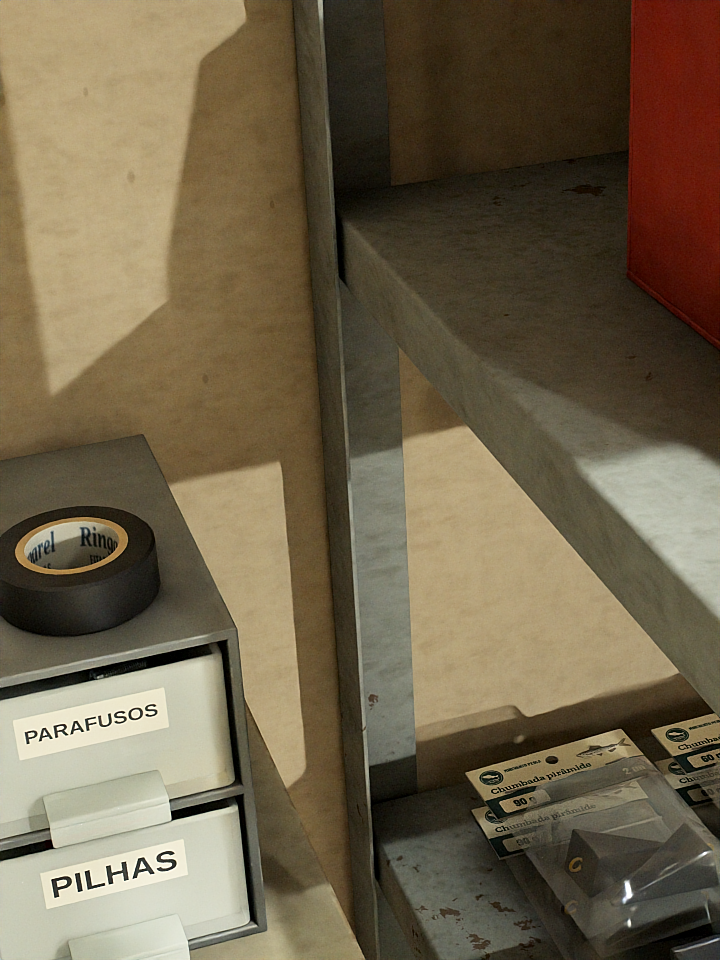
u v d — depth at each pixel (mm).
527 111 713
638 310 569
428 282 598
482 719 846
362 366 725
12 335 687
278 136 685
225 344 717
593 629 843
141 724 582
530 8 693
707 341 545
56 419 708
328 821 845
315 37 629
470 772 802
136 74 657
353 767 798
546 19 698
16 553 588
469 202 667
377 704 805
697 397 510
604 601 837
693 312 549
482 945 739
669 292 563
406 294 597
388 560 771
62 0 636
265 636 786
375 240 637
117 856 603
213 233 694
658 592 439
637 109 560
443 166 712
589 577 828
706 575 424
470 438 773
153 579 590
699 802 812
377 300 633
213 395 725
